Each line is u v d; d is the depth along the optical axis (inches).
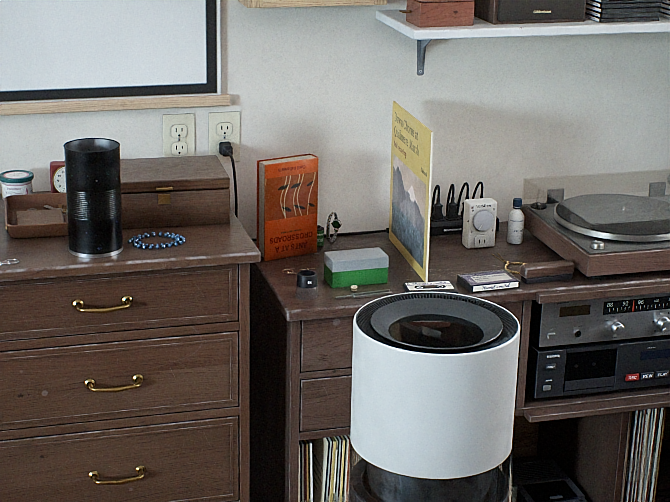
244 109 115.53
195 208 103.66
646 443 117.69
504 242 118.92
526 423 132.30
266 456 116.29
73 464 101.15
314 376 105.78
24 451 99.73
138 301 98.30
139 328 99.03
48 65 109.19
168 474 103.60
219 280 99.49
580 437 123.65
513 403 76.36
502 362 73.69
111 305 97.84
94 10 108.75
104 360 99.09
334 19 115.09
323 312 103.46
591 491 122.21
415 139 108.76
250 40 113.70
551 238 115.29
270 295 110.13
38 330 96.88
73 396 99.36
